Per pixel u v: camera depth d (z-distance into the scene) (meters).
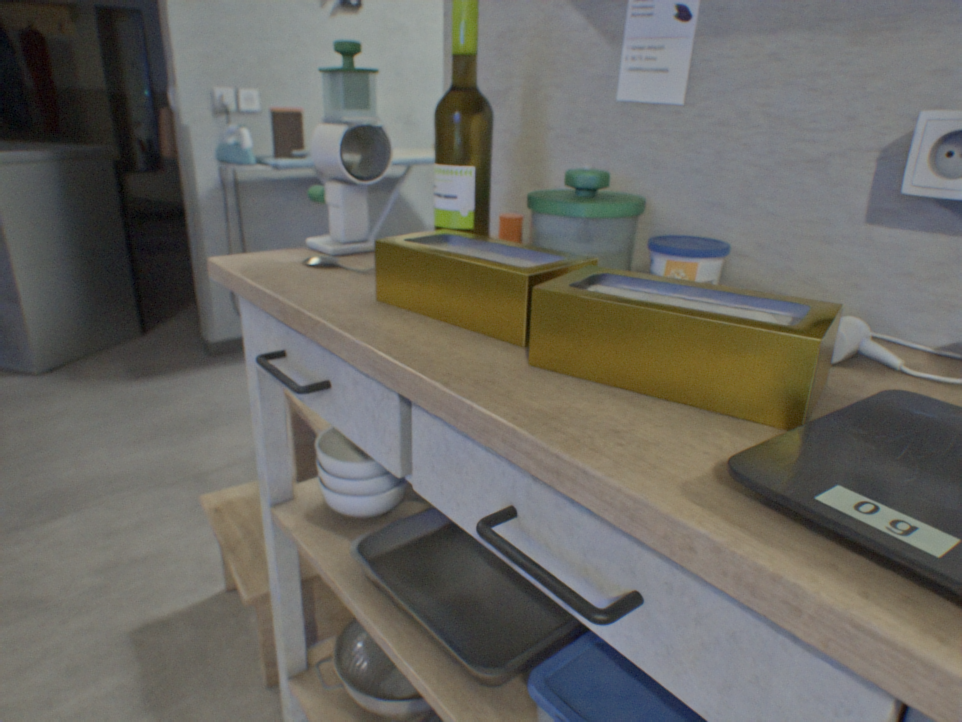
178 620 1.497
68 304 2.878
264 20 2.767
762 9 0.712
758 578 0.334
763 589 0.333
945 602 0.307
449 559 0.923
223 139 2.803
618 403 0.509
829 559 0.335
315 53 2.935
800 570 0.326
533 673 0.656
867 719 0.317
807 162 0.707
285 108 2.654
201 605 1.543
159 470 2.102
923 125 0.578
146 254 5.050
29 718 1.251
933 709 0.279
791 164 0.720
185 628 1.474
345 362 0.692
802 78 0.694
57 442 2.257
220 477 2.072
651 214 0.875
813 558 0.336
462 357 0.595
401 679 1.155
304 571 1.281
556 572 0.483
